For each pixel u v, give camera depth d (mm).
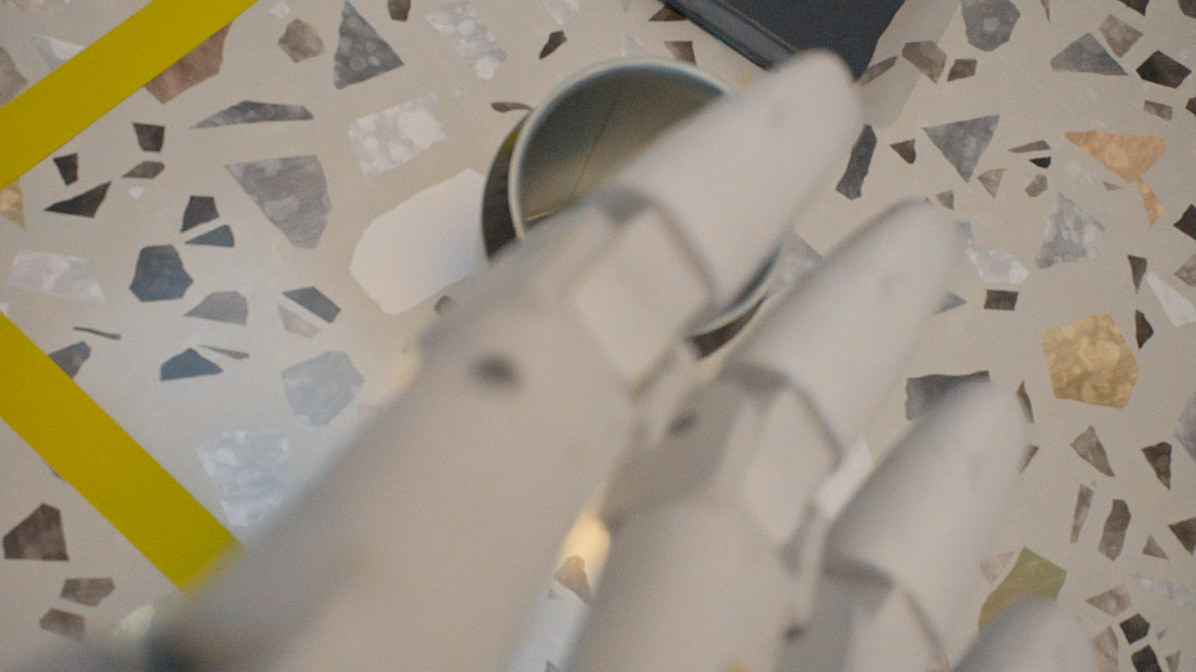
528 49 282
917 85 308
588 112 192
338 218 261
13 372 236
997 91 314
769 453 65
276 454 245
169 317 246
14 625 226
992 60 316
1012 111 313
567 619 252
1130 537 292
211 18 264
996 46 317
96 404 239
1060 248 307
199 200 254
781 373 68
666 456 64
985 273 299
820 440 70
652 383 55
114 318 244
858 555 72
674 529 55
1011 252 303
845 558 73
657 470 63
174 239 251
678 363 57
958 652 273
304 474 246
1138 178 319
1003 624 83
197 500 239
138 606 232
